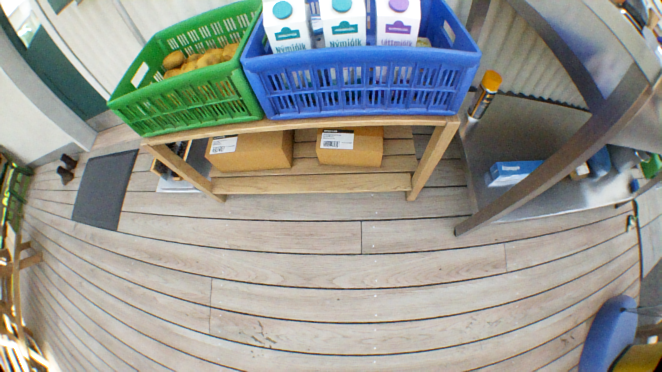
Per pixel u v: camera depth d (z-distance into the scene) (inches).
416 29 12.22
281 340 28.70
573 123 27.82
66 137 43.86
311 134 36.47
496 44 25.28
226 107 17.72
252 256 34.38
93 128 52.69
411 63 13.27
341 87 15.68
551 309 23.54
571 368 16.13
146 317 30.67
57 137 43.24
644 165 24.76
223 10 18.85
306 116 18.30
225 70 13.81
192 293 32.48
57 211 45.10
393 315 28.75
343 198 36.65
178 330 29.72
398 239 33.10
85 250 37.62
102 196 43.29
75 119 44.26
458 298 28.26
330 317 29.64
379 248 32.92
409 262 31.57
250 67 13.54
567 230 28.39
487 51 27.34
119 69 28.79
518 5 12.60
